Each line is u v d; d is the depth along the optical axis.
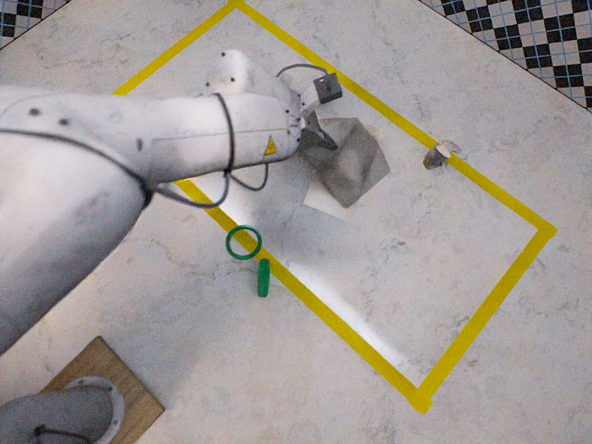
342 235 0.783
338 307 0.738
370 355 0.711
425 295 0.746
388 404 0.686
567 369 0.705
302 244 0.777
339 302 0.741
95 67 0.910
